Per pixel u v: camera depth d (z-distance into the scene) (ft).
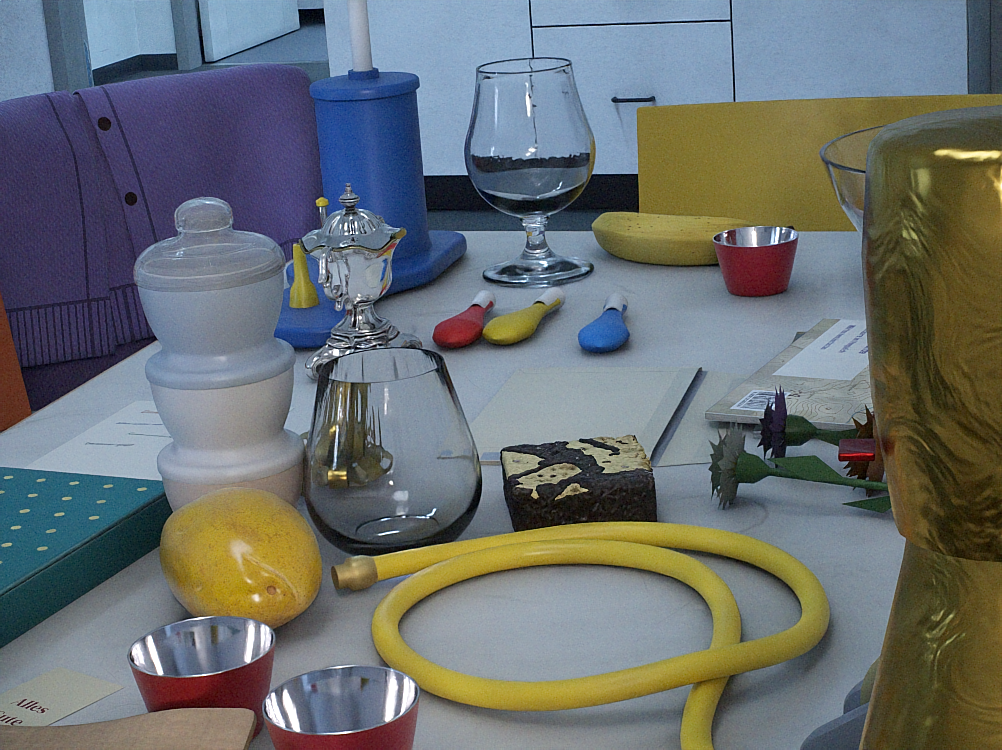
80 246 7.461
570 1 16.941
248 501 3.295
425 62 17.484
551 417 4.180
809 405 4.074
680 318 4.874
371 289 4.530
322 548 3.620
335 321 4.846
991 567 1.110
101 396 4.611
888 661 1.169
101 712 3.052
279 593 3.194
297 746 2.648
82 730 2.927
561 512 3.575
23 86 20.563
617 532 3.496
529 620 3.256
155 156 7.615
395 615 3.226
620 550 3.417
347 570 3.399
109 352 7.578
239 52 28.961
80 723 3.022
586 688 2.869
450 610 3.317
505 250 5.665
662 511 3.670
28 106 7.405
